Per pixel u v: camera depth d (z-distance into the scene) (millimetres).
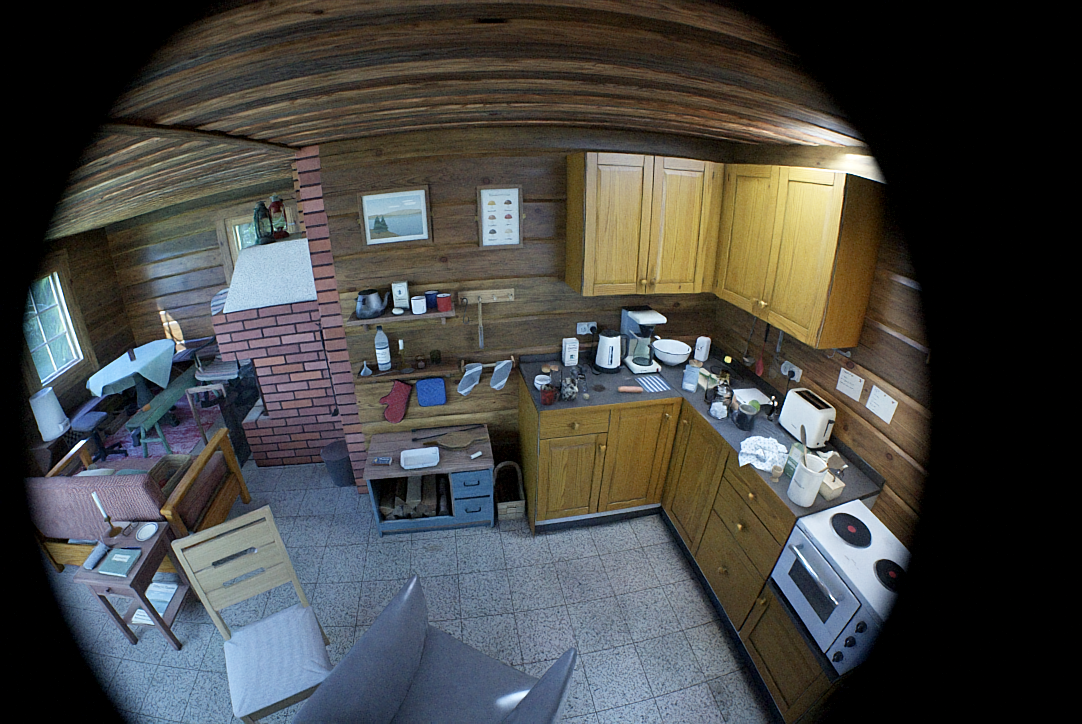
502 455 2987
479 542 2589
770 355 2124
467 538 2624
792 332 1590
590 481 2396
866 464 1442
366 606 2191
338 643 1983
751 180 1699
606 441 2277
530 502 2607
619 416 2203
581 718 1597
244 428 3187
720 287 2108
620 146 2108
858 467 1491
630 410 2189
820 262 1367
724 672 1665
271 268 2810
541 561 2424
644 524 2609
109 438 3883
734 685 1595
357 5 471
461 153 2100
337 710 1084
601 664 1818
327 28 549
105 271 4095
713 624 1907
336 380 2606
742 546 1680
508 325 2550
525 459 2687
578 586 2243
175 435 3888
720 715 1487
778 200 1540
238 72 639
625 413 2195
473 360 2636
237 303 2802
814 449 1646
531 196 2215
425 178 2118
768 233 1652
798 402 1704
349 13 494
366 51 698
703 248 2089
